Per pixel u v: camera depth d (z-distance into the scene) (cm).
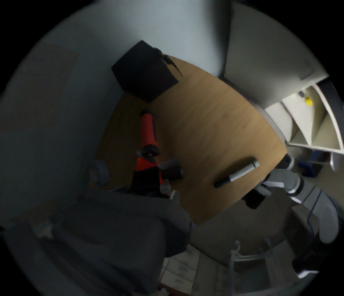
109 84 22.6
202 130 23.4
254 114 17.8
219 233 122.1
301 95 23.8
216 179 25.0
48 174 22.6
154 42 17.7
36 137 12.7
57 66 6.6
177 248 6.5
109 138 34.2
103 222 5.0
